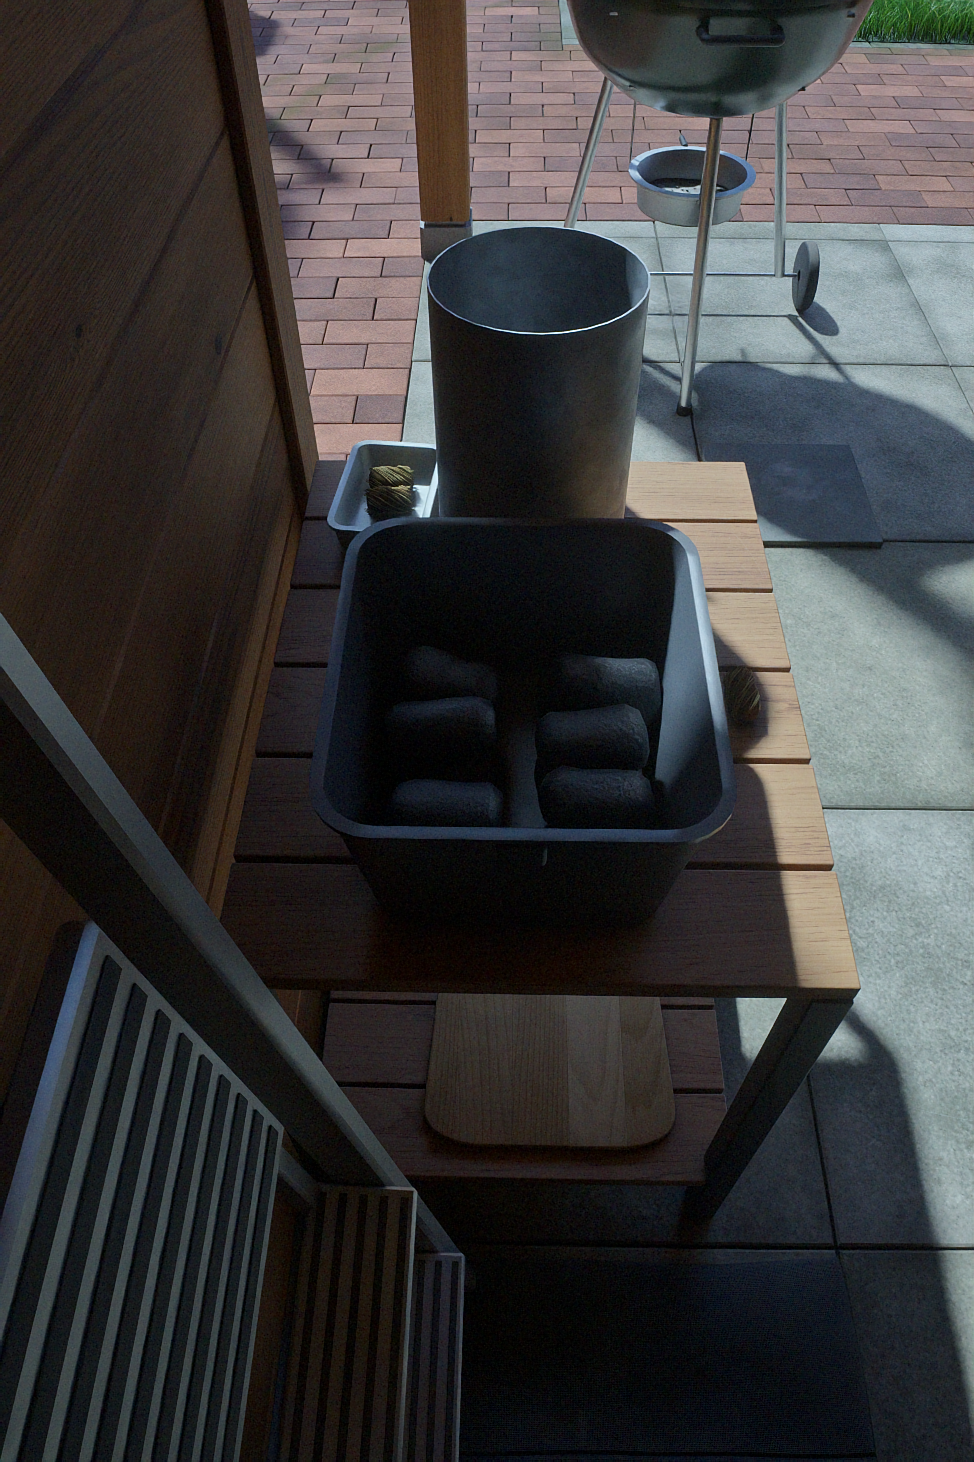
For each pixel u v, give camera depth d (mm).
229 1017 511
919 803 1492
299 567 945
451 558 769
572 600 793
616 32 1676
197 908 447
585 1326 1062
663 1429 1007
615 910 674
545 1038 1121
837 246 2588
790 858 739
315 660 871
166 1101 424
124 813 387
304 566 946
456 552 765
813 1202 1149
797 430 2080
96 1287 357
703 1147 1055
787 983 678
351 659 691
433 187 2428
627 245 2599
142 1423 377
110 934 444
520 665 841
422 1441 820
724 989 680
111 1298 365
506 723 818
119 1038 391
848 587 1784
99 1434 349
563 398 729
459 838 577
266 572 948
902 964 1332
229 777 831
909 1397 1024
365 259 2575
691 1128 1067
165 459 665
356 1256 710
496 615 805
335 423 2125
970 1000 1298
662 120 3131
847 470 1974
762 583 922
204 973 472
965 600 1759
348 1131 655
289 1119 633
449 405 772
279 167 2949
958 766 1534
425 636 822
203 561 752
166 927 437
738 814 764
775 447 2023
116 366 578
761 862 738
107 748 575
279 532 999
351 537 937
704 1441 999
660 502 997
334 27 3767
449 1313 882
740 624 890
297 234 2670
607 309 817
